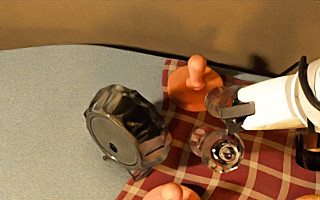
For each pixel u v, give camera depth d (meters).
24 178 0.928
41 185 0.921
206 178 0.930
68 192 0.913
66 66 1.079
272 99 0.632
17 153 0.958
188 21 1.087
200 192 0.915
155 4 1.077
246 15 1.043
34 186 0.919
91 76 1.064
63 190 0.916
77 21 1.156
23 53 1.099
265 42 1.078
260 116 0.653
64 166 0.944
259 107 0.653
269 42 1.075
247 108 0.675
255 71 1.137
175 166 0.944
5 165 0.943
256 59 1.113
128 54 1.098
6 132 0.985
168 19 1.096
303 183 0.923
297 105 0.612
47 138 0.978
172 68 1.076
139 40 1.153
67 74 1.067
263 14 1.032
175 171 0.938
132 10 1.101
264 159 0.953
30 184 0.921
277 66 1.113
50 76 1.064
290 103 0.615
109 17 1.128
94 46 1.111
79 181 0.926
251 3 1.021
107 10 1.116
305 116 0.613
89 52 1.101
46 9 1.153
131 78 1.061
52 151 0.962
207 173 0.935
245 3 1.025
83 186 0.921
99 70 1.073
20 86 1.048
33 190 0.915
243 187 0.919
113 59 1.090
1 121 0.999
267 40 1.073
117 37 1.162
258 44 1.085
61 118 1.004
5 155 0.955
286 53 1.084
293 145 0.971
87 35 1.178
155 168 0.942
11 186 0.918
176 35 1.120
